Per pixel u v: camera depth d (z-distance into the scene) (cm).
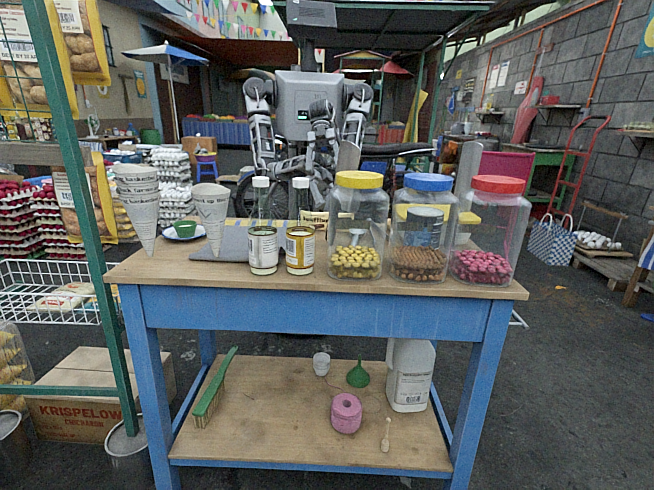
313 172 108.0
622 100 281.9
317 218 99.9
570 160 327.3
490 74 514.8
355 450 94.7
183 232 90.7
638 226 261.9
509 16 534.3
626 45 281.7
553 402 139.7
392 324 75.8
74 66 83.7
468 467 89.9
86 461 111.1
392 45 364.2
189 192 318.0
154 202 71.6
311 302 74.4
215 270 74.7
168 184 351.6
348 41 350.7
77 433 115.2
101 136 638.9
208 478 106.6
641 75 266.7
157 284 71.5
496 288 71.1
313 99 140.9
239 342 167.7
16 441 104.9
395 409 106.9
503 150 384.6
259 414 104.7
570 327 190.1
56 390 96.7
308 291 73.5
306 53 139.9
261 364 125.0
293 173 125.4
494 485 107.7
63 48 72.3
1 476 103.3
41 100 73.5
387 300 73.7
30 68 71.1
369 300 73.8
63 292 97.3
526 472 112.1
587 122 317.2
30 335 169.3
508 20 555.0
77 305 95.8
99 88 644.6
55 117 70.0
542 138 381.2
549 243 269.4
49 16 69.1
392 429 101.3
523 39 430.7
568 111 342.8
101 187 85.3
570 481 110.3
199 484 104.9
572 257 286.4
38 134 481.7
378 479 107.8
